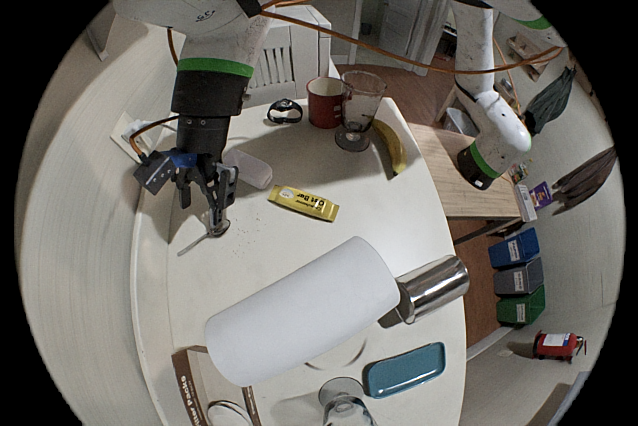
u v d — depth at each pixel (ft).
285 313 0.602
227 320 0.626
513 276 2.940
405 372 0.796
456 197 1.457
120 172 0.667
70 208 0.299
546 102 1.224
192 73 0.408
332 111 1.121
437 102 5.798
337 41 5.311
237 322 0.608
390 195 1.132
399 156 1.094
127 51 0.356
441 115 5.048
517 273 2.805
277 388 0.792
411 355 0.824
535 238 2.768
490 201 1.457
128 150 0.700
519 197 2.775
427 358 0.814
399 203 1.116
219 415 0.604
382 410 0.734
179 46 0.908
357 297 0.614
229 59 0.432
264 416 0.720
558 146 1.503
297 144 1.247
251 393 0.749
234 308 0.681
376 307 0.629
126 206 0.737
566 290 1.480
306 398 0.775
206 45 0.353
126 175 0.724
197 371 0.758
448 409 0.679
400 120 1.350
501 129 0.916
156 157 0.507
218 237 1.048
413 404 0.731
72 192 0.306
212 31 0.298
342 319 0.599
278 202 1.065
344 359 0.852
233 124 1.332
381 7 5.977
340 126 1.304
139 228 0.763
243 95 0.608
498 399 1.065
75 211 0.336
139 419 0.277
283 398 0.771
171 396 0.581
